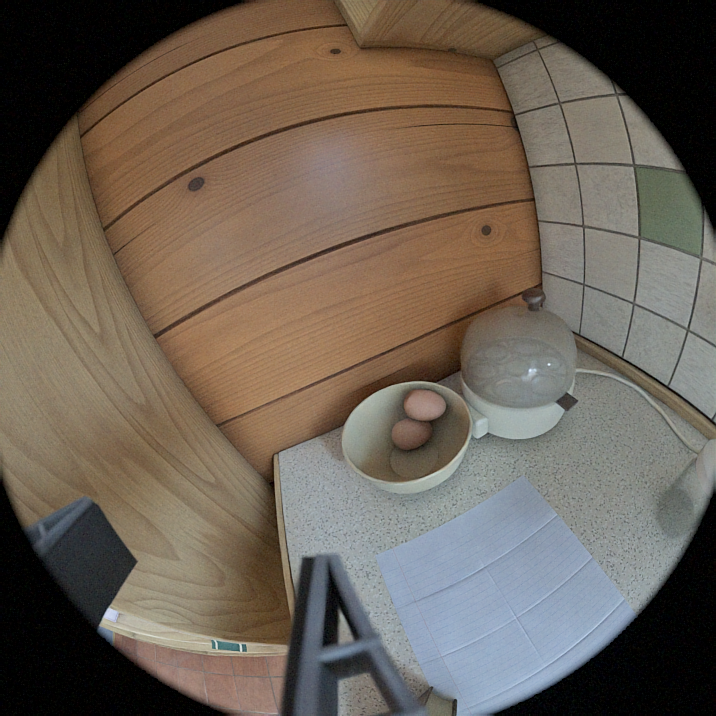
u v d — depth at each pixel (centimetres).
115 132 13.8
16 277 6.8
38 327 9.5
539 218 35.4
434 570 20.4
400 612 17.4
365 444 34.7
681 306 15.3
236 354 33.5
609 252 24.9
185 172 21.2
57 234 11.4
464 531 23.0
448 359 44.4
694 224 8.8
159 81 12.4
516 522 21.3
